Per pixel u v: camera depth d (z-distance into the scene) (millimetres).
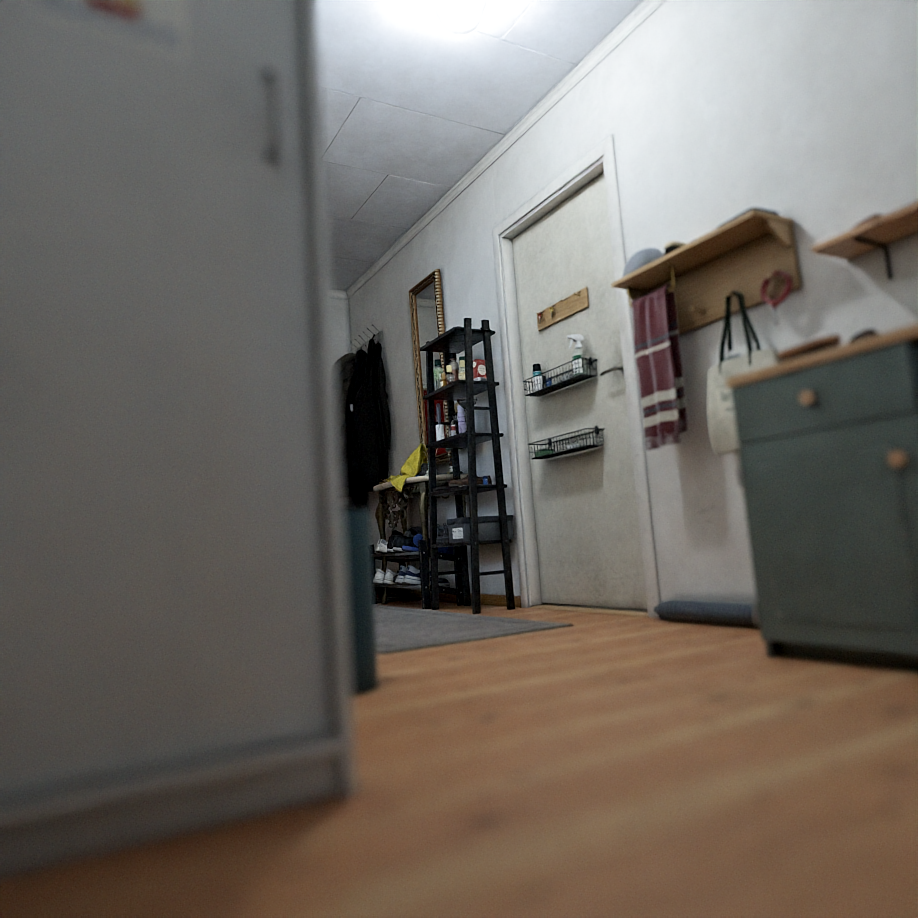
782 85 2362
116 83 1046
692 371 2699
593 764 1091
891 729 1160
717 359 2597
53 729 899
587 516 3335
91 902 755
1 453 913
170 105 1081
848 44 2165
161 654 970
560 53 3158
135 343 1009
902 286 2028
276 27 1184
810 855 746
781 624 1802
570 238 3442
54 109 1000
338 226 4682
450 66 3192
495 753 1183
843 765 1009
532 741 1237
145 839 915
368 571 1826
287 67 1184
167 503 1001
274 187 1143
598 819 879
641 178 2933
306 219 1163
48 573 920
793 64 2327
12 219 956
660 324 2649
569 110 3344
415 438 4788
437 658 2217
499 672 1908
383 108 3462
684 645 2132
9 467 915
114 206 1021
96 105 1029
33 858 856
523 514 3681
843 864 722
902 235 2006
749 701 1408
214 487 1034
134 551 972
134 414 996
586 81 3236
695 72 2684
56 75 1008
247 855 846
